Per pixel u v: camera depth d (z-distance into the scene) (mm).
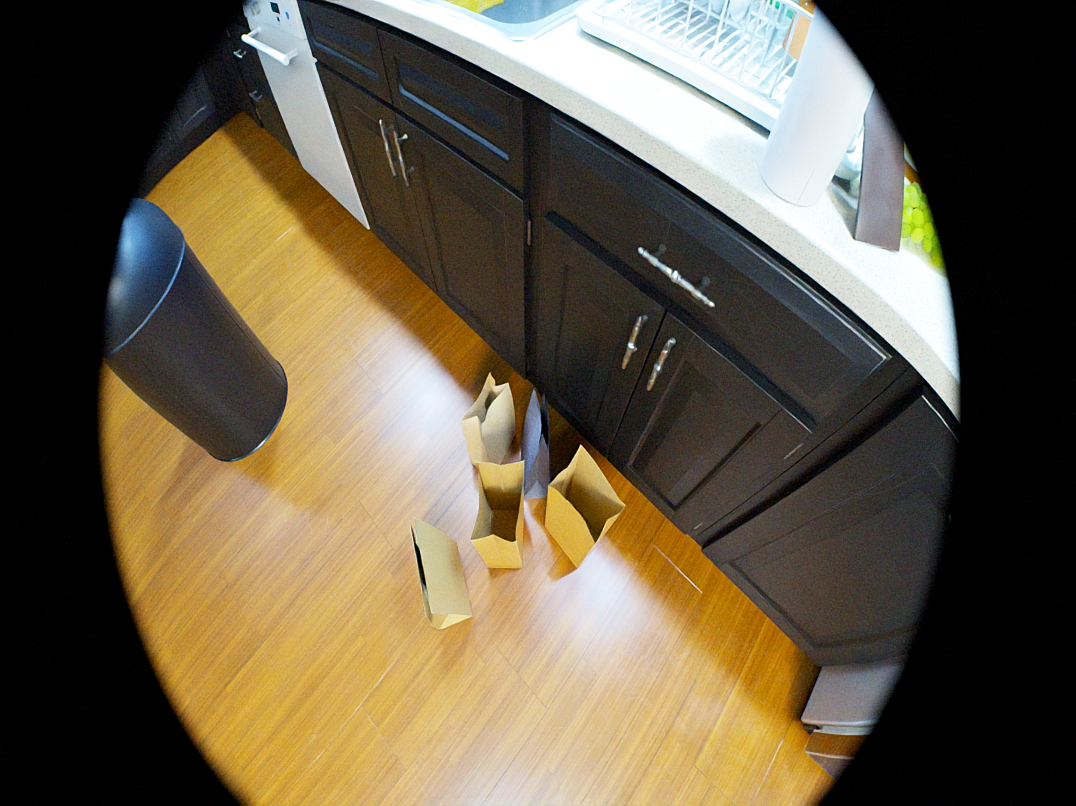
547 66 514
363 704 981
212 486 1216
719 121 466
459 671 1020
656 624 1066
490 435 1080
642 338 710
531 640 1052
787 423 569
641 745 946
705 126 460
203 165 1967
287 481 1228
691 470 842
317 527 1171
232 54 1516
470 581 1114
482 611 1082
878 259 376
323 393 1358
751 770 906
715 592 1096
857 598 651
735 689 991
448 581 947
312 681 998
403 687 1001
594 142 552
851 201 413
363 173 1216
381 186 1173
